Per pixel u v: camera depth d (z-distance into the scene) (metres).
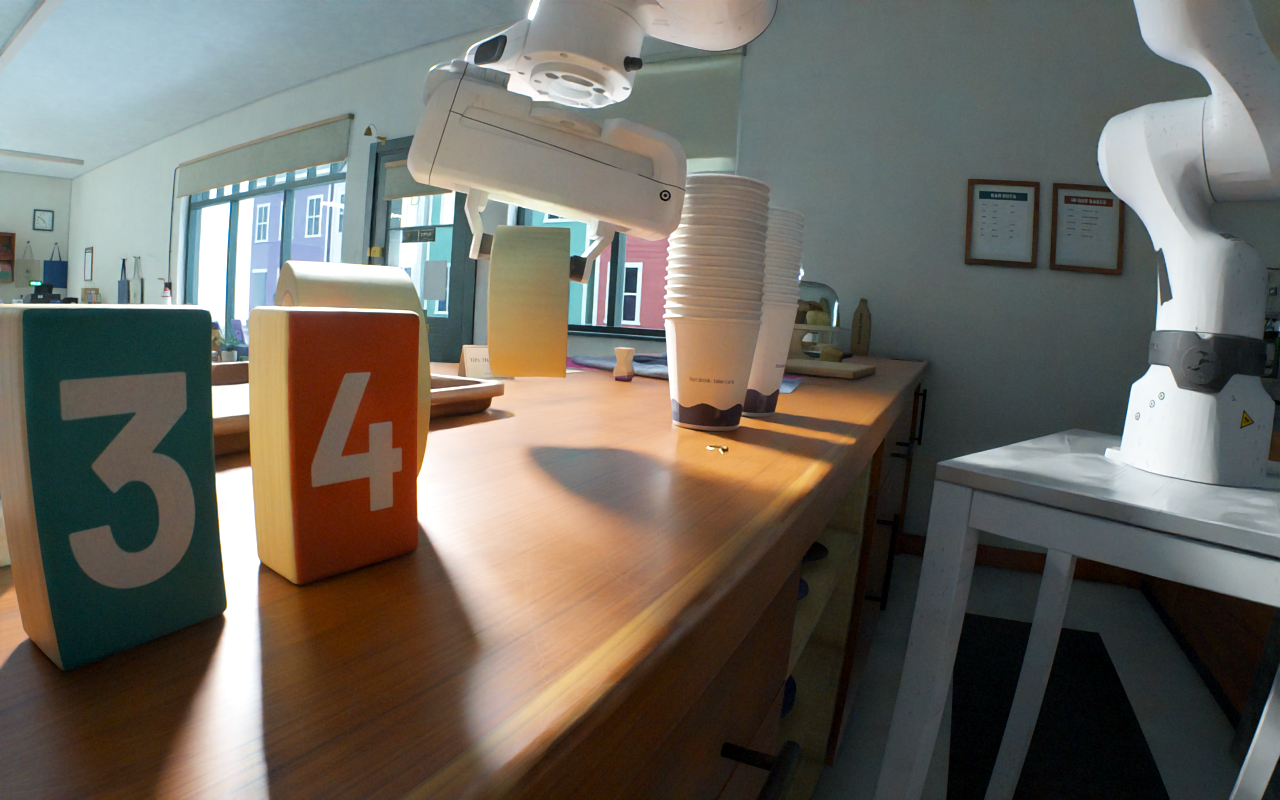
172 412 0.136
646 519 0.276
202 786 0.091
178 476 0.139
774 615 0.433
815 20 2.843
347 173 4.353
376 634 0.157
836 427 0.576
